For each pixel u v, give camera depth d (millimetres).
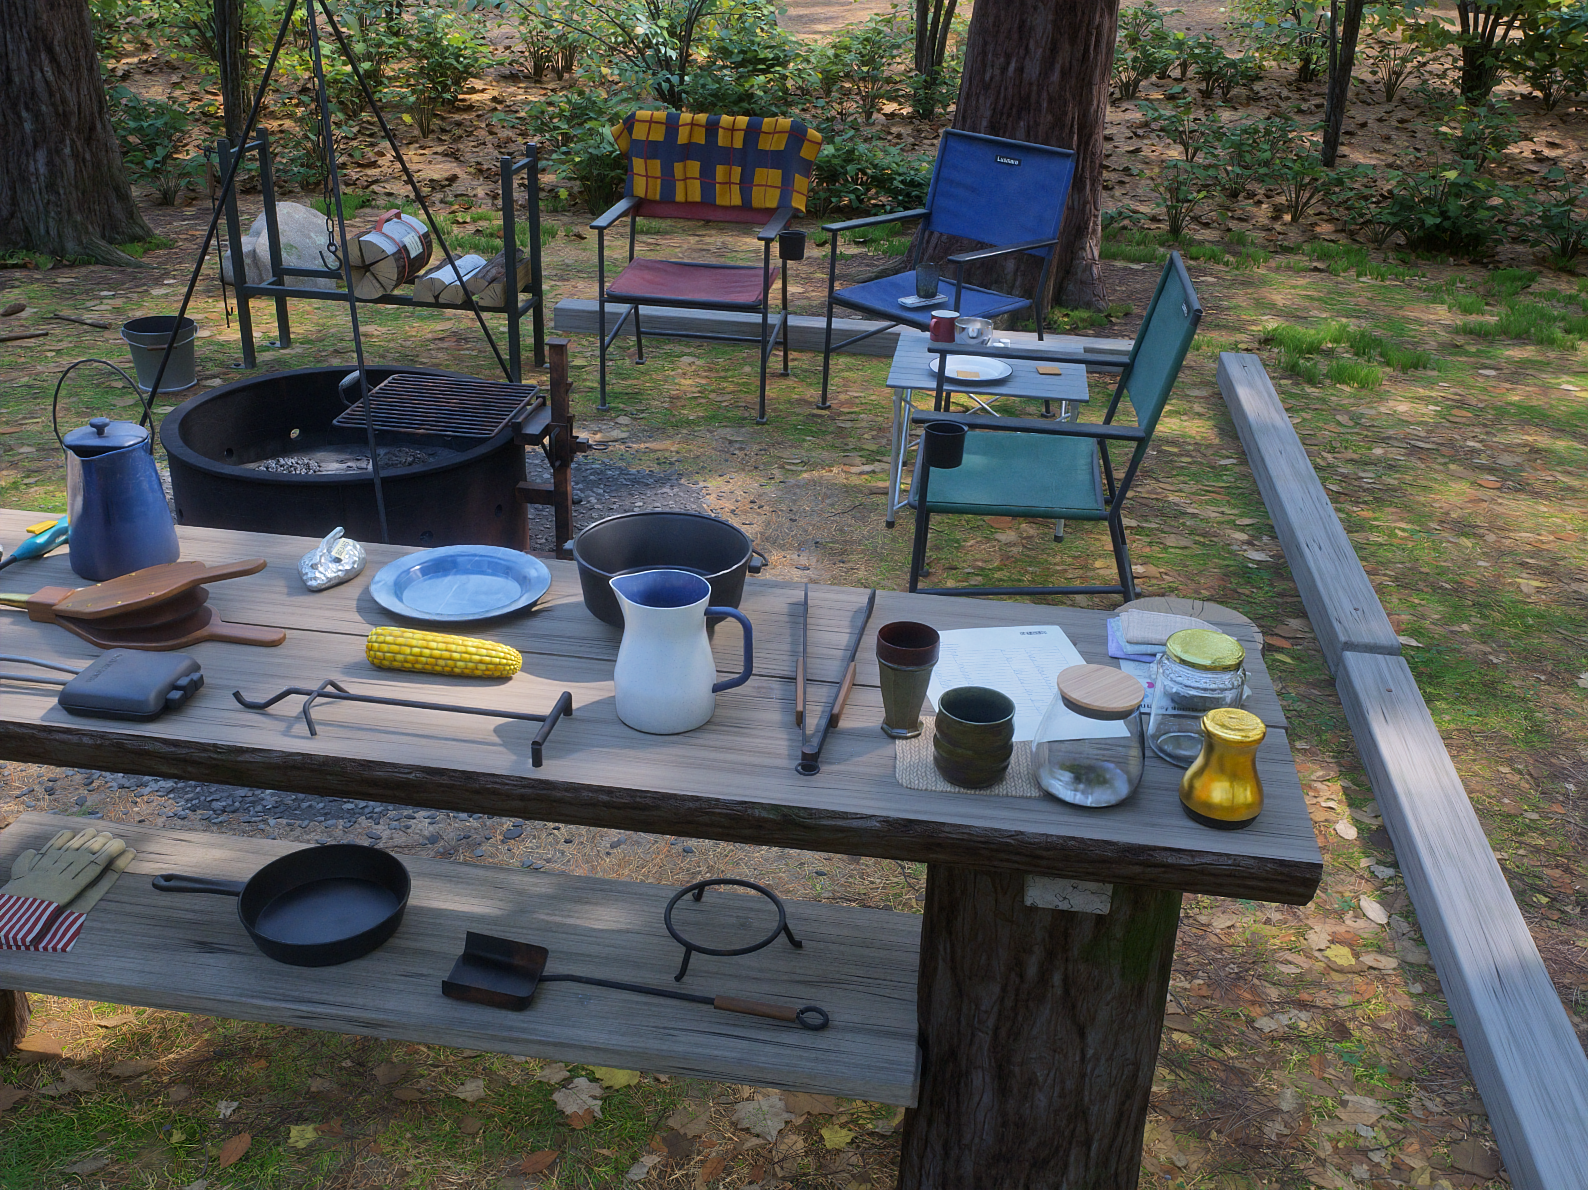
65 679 1712
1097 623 1973
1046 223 4896
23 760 1706
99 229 6719
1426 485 4708
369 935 1982
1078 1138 1876
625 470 4570
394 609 1887
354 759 1612
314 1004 1919
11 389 5032
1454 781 2964
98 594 1848
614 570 1960
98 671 1690
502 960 1995
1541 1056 2265
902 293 5066
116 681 1672
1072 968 1746
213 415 3714
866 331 5746
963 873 1764
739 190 5172
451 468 3355
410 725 1677
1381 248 7750
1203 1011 2460
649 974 1995
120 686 1662
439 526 3385
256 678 1759
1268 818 1572
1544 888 2803
